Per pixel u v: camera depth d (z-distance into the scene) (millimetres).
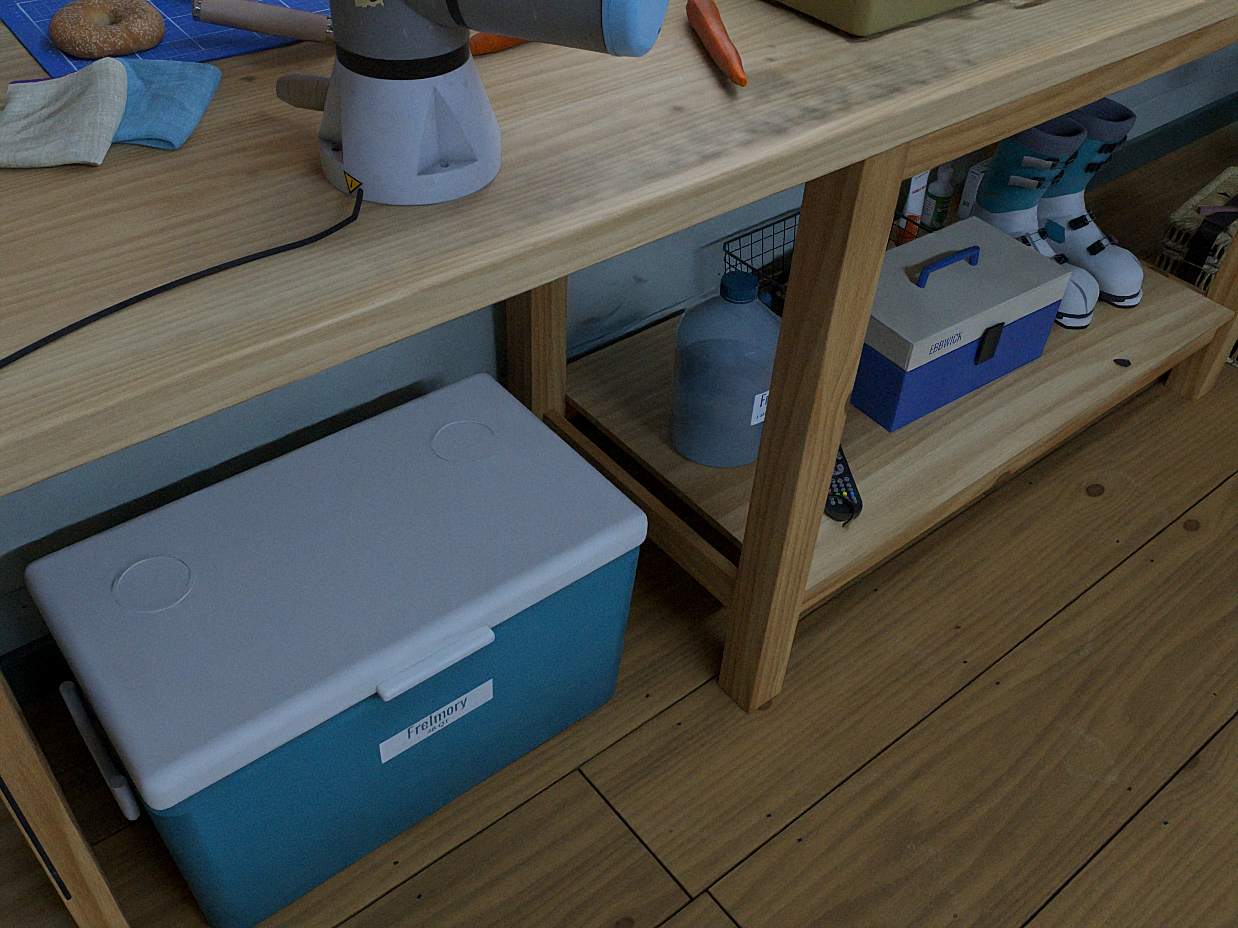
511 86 916
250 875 1229
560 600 1311
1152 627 1708
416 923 1316
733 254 1830
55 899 1214
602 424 1684
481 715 1349
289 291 685
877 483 1615
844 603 1716
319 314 669
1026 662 1647
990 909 1361
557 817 1427
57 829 987
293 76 785
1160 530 1869
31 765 926
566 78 933
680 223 820
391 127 739
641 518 1334
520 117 875
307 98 785
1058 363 1853
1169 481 1959
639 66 958
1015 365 1824
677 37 1009
